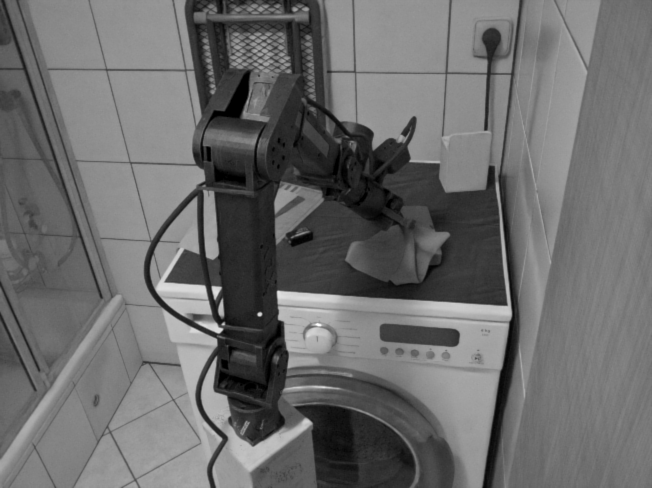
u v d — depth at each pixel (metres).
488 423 1.150
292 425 0.805
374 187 0.973
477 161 1.244
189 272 1.105
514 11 1.282
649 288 0.292
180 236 1.774
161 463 1.783
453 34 1.329
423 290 1.033
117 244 1.831
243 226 0.657
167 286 1.077
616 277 0.360
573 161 0.568
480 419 1.147
